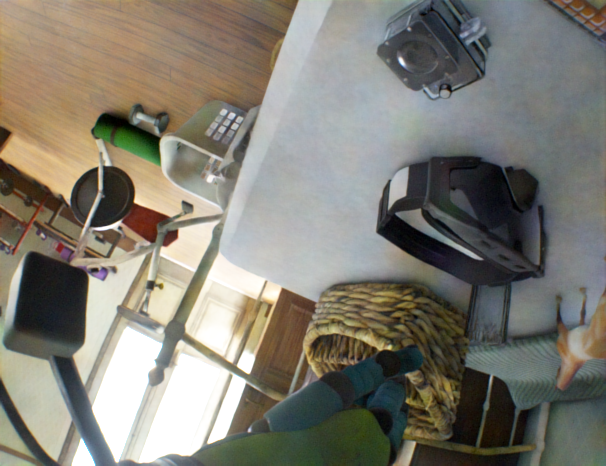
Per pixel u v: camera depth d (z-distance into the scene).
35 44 1.320
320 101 0.353
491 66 0.256
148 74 1.329
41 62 1.437
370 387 0.187
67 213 3.513
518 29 0.219
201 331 3.637
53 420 2.704
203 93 1.338
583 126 0.263
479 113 0.301
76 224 3.512
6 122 2.246
